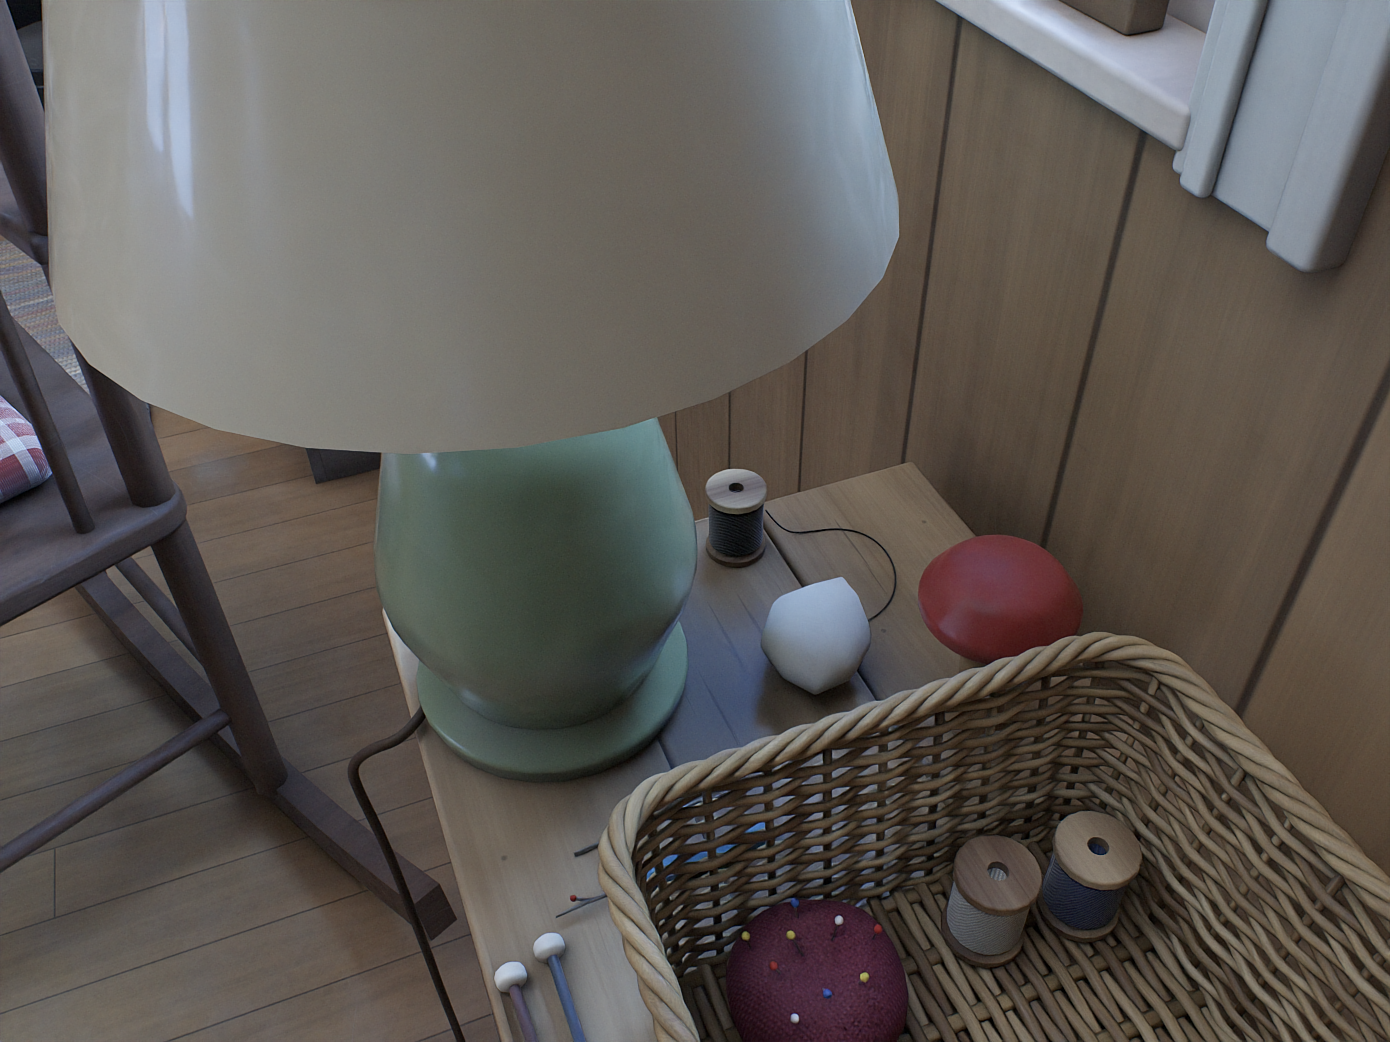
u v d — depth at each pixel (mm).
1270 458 458
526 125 281
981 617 476
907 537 648
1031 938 469
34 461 929
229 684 1078
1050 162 538
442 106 275
